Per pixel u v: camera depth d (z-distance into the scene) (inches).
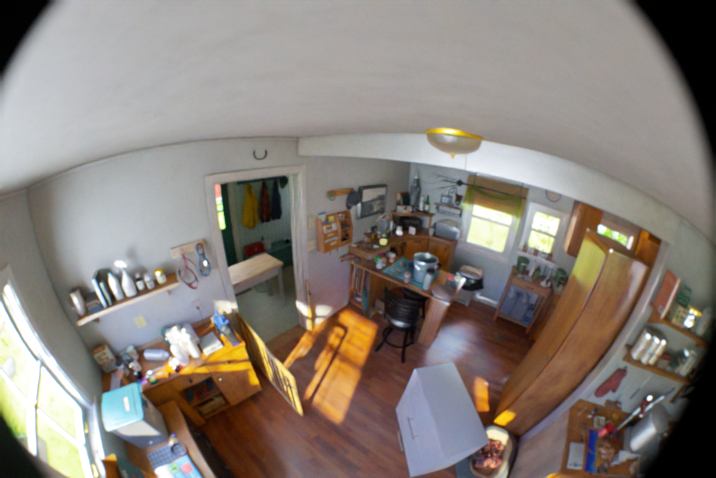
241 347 61.35
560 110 8.90
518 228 106.29
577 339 32.55
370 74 12.80
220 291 69.85
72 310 28.08
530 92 8.70
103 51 2.68
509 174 35.50
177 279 56.64
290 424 63.06
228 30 5.69
